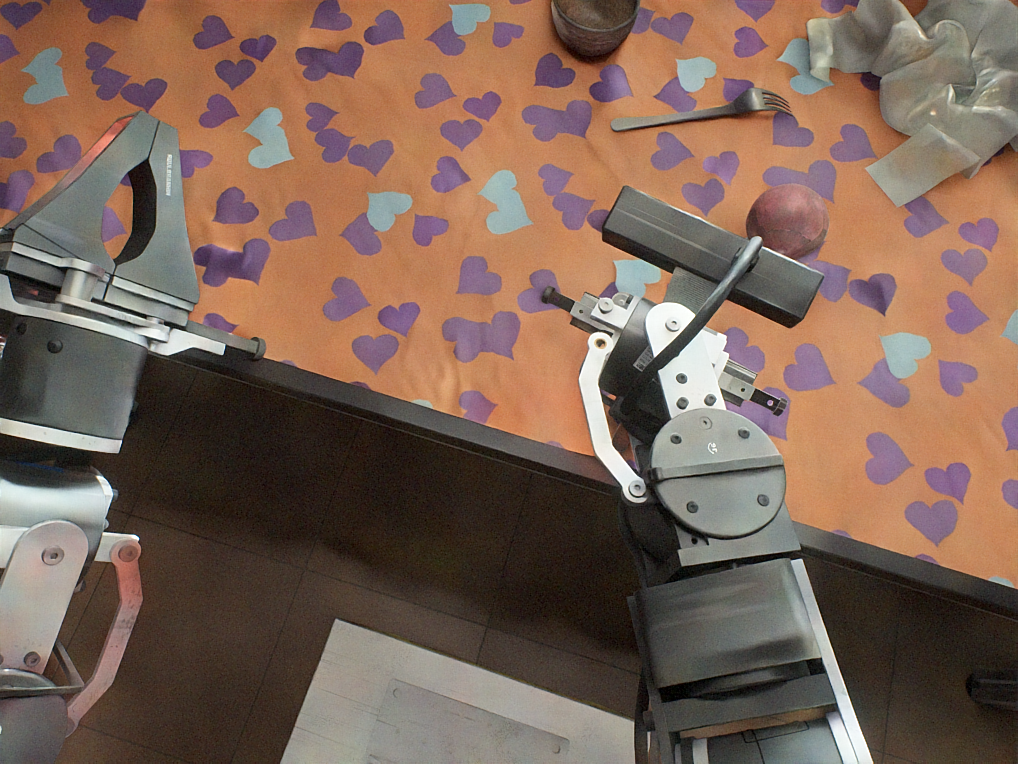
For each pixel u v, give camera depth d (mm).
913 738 1251
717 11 868
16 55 846
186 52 848
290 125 815
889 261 759
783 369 720
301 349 727
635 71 838
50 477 344
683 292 445
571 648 1298
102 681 362
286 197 784
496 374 718
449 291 748
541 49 850
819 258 760
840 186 789
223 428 1430
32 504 329
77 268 337
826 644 338
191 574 1339
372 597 1326
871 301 744
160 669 1286
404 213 778
